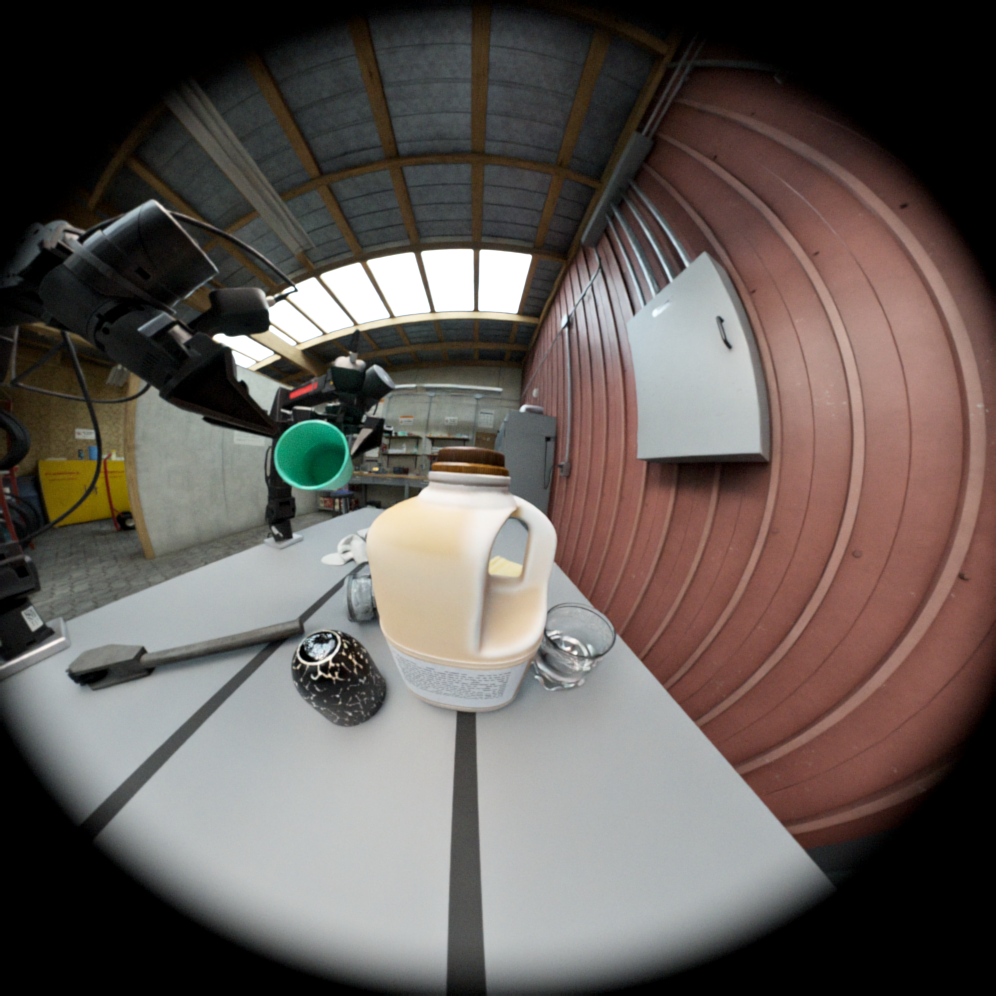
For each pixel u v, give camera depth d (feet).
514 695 0.317
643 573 1.668
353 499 9.212
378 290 3.296
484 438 10.126
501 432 5.153
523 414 4.508
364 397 0.780
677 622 1.028
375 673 0.312
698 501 1.117
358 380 0.593
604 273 1.600
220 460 2.711
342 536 1.518
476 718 0.290
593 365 2.765
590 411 3.009
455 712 0.304
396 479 7.874
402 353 7.774
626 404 2.088
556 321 4.179
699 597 0.912
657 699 0.256
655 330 1.004
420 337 6.668
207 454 2.198
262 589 0.515
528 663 0.281
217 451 2.546
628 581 1.878
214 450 2.429
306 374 6.494
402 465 10.016
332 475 0.634
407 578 0.222
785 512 0.391
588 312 2.481
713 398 0.700
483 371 9.517
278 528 0.976
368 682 0.264
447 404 9.692
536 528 0.335
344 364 0.500
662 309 0.821
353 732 0.165
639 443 1.569
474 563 0.216
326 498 8.595
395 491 10.207
